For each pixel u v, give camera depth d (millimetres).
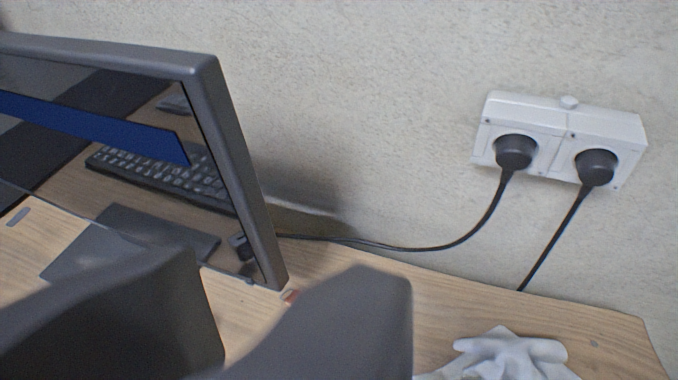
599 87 361
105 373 94
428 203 571
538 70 373
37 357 80
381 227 658
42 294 91
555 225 511
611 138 336
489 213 437
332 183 619
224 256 412
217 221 356
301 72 480
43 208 680
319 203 674
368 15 396
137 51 251
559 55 355
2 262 587
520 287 525
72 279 100
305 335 77
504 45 368
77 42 272
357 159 557
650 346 453
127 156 329
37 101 324
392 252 703
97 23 548
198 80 233
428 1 364
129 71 248
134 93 260
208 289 551
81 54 257
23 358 77
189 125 263
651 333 611
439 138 477
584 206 470
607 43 329
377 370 68
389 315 86
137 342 103
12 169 509
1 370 75
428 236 629
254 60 493
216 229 369
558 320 485
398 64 424
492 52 377
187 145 282
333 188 628
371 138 518
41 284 552
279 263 414
